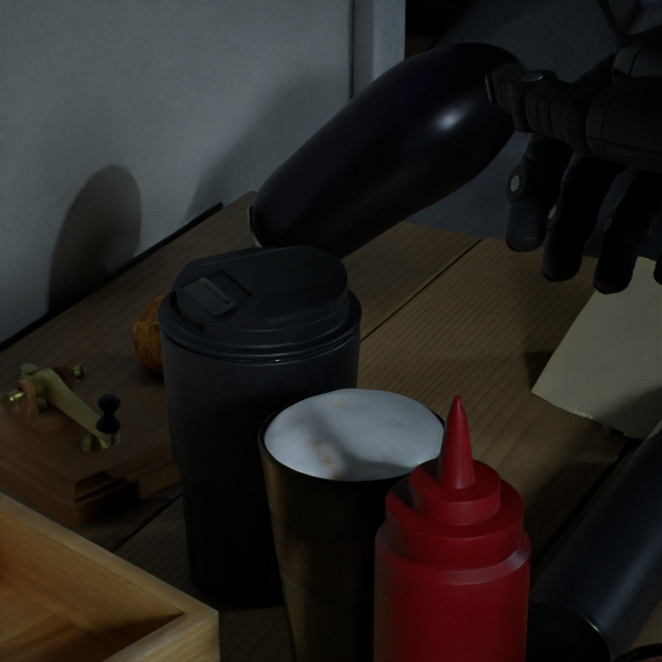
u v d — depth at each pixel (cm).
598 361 109.4
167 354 87.4
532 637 83.9
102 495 98.6
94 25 120.9
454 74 119.1
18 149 116.5
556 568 85.9
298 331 85.1
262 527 89.2
